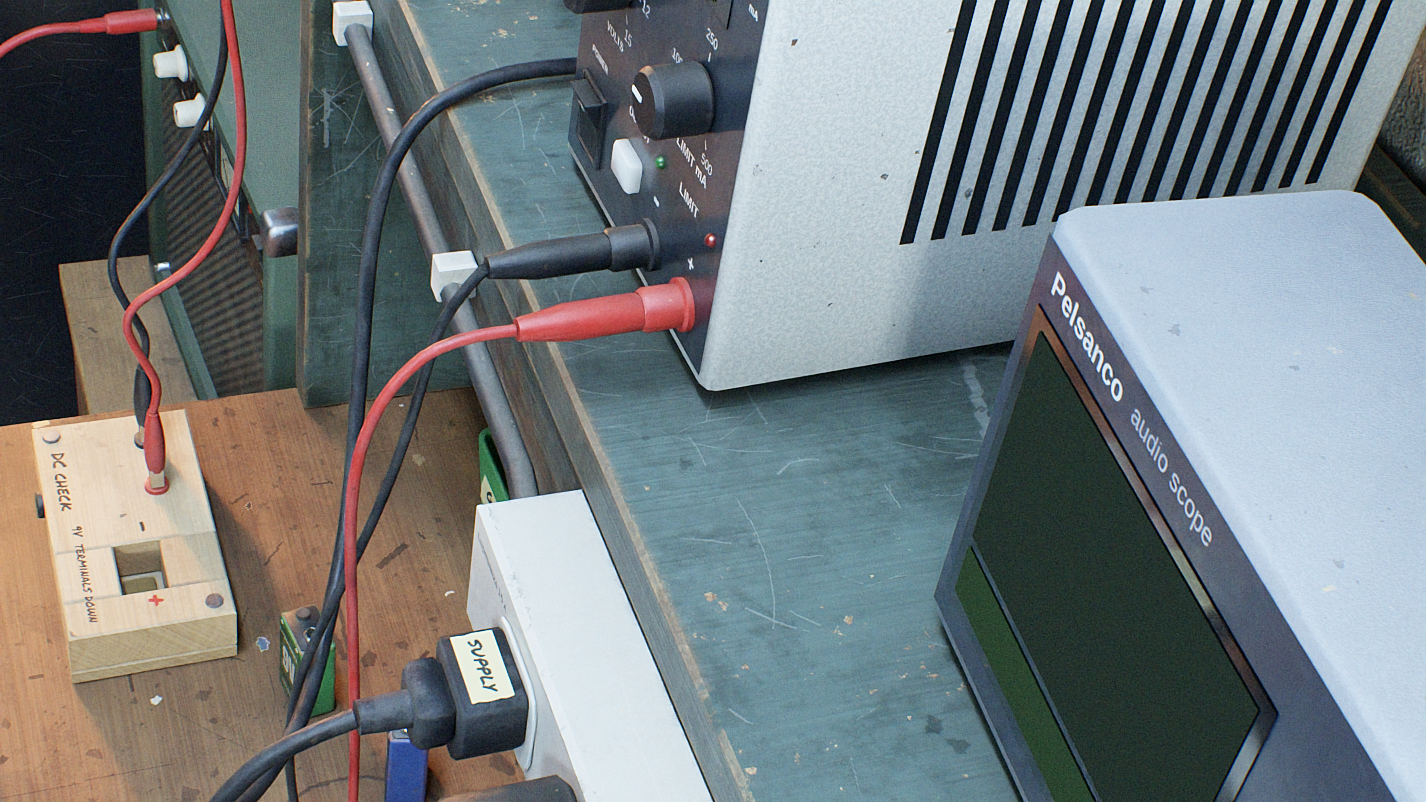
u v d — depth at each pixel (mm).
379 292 1008
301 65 924
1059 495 430
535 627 520
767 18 472
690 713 490
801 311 536
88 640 886
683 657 490
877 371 572
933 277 547
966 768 475
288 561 969
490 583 547
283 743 517
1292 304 412
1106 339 406
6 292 1605
